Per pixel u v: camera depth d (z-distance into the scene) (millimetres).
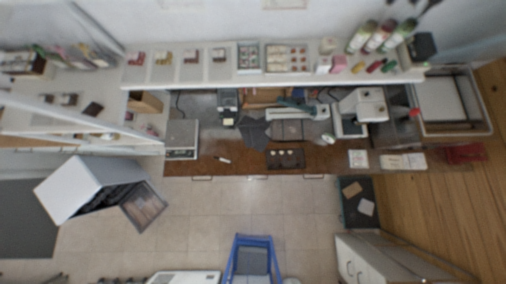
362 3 502
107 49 675
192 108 975
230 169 888
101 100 644
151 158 1817
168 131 886
